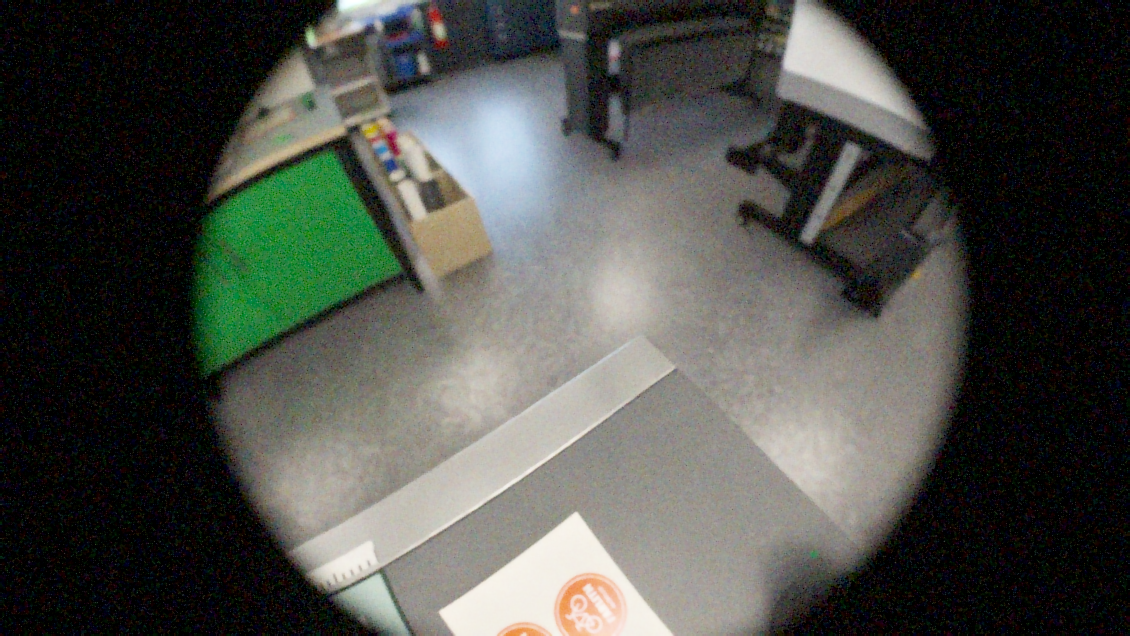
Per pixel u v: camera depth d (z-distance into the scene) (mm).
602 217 2039
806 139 1581
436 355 1471
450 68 4539
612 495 307
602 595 255
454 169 2524
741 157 1485
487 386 1365
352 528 291
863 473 1056
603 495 308
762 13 2481
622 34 2049
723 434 337
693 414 353
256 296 1214
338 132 1044
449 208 1567
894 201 2063
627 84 2277
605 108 2340
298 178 1074
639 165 2412
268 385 1397
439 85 4019
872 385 1263
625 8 1876
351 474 1150
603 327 1522
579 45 1982
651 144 2616
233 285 1127
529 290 1689
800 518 281
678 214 2023
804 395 1264
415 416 1293
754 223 1941
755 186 2189
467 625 241
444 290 1718
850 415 1195
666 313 1555
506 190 2286
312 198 1145
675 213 2030
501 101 3429
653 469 320
